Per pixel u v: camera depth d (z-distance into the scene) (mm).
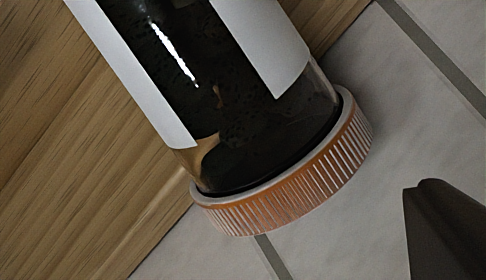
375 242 217
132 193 262
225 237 253
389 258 213
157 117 204
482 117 204
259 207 202
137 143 265
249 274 244
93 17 193
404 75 222
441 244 53
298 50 202
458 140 207
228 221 209
